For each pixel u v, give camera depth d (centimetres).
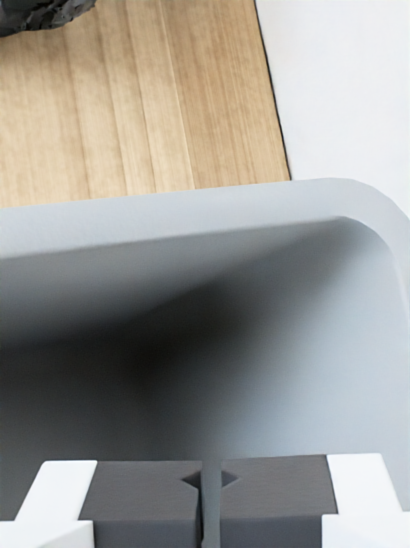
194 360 23.6
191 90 29.1
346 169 28.5
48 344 24.7
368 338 18.9
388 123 26.9
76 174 27.0
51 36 27.5
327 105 28.9
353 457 10.0
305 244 19.1
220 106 29.4
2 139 26.2
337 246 18.9
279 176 29.8
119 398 25.7
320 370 20.1
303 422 20.7
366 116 27.6
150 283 19.8
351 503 8.9
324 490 9.3
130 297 20.8
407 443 18.3
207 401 23.3
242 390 22.2
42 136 26.8
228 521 8.8
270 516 8.8
